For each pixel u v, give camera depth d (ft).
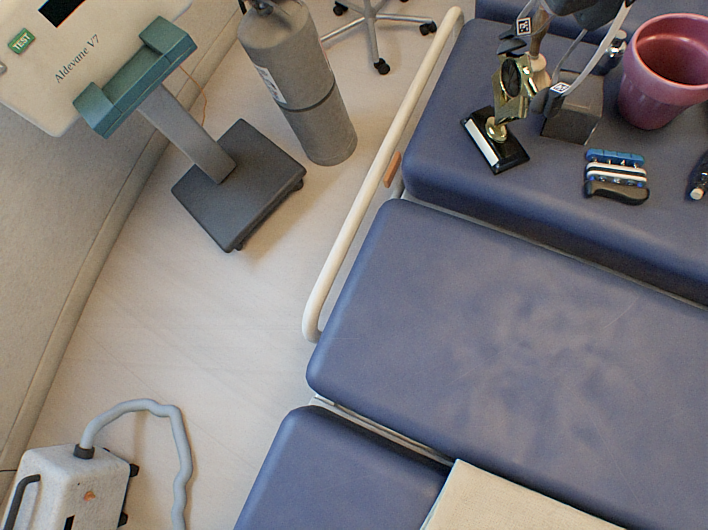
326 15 5.484
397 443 1.986
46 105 1.989
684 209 1.664
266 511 1.750
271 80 3.332
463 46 2.180
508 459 1.590
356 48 5.163
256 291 4.527
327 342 1.909
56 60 1.872
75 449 3.709
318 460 1.764
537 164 1.890
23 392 4.542
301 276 4.450
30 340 4.445
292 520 1.714
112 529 3.823
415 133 2.128
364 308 1.901
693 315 1.551
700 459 1.397
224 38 5.536
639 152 1.783
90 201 4.658
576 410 1.573
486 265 1.824
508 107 1.642
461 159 1.987
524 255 1.796
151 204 5.244
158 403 4.399
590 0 0.846
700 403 1.450
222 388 4.321
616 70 1.922
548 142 1.906
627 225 1.716
